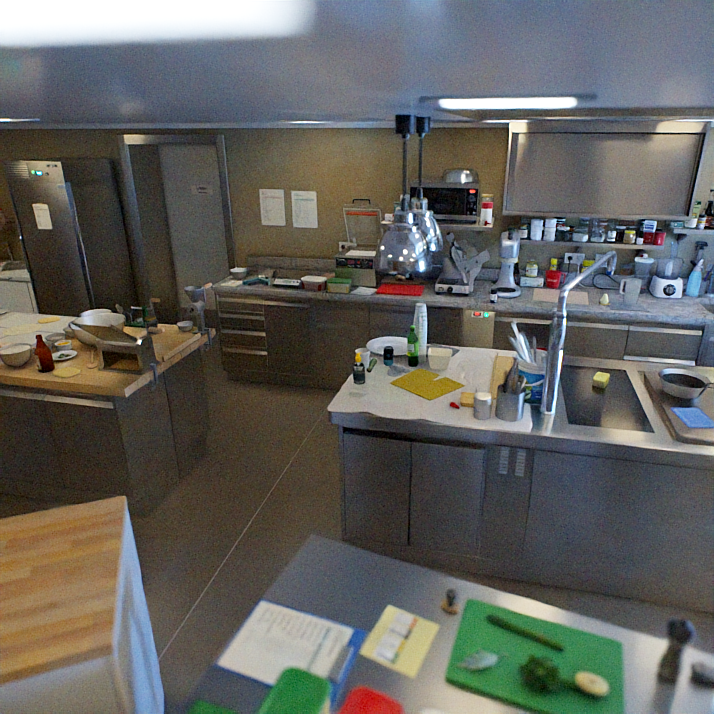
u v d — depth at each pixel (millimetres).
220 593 2738
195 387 3695
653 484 2395
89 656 1384
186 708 1267
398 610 1520
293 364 4805
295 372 4830
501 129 4392
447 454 2577
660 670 1337
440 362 3009
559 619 1493
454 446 2558
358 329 4543
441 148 4548
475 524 2687
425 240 2446
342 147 4728
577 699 1266
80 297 5076
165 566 2908
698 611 2630
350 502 2813
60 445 3131
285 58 455
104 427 3003
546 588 2762
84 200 4909
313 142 4768
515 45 386
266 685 1316
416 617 1499
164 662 2386
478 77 628
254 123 4818
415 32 333
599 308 4064
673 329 3987
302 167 4870
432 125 4493
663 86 766
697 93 920
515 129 4013
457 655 1372
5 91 836
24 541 1738
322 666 1360
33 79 638
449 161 4571
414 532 2790
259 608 1524
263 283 4712
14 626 1442
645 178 3963
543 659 1308
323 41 369
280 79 648
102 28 278
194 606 2663
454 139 4500
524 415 2548
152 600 2699
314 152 4798
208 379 5072
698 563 2487
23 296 5250
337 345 4638
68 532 1776
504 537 2676
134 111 1789
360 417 2564
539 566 2692
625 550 2548
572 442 2366
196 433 3760
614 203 4070
